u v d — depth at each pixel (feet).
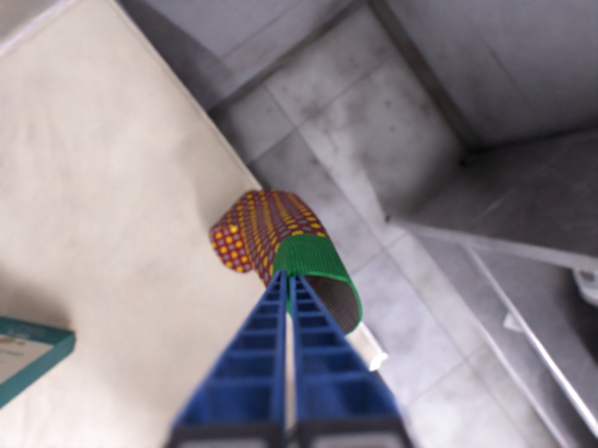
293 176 4.185
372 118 4.209
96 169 1.343
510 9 2.641
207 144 1.369
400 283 4.399
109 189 1.353
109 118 1.332
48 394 1.395
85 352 1.394
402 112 4.234
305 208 0.858
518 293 2.699
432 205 3.578
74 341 1.360
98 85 1.320
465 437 4.639
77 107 1.320
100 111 1.328
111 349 1.401
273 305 0.369
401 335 4.454
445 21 3.264
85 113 1.324
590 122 2.691
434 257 3.722
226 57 2.873
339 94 4.155
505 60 2.981
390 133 4.241
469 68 3.396
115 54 1.316
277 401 0.200
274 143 4.136
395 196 4.307
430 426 4.585
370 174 4.260
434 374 4.533
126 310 1.394
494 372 4.601
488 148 3.954
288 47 3.669
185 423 0.190
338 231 4.282
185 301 1.410
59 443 1.414
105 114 1.330
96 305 1.380
